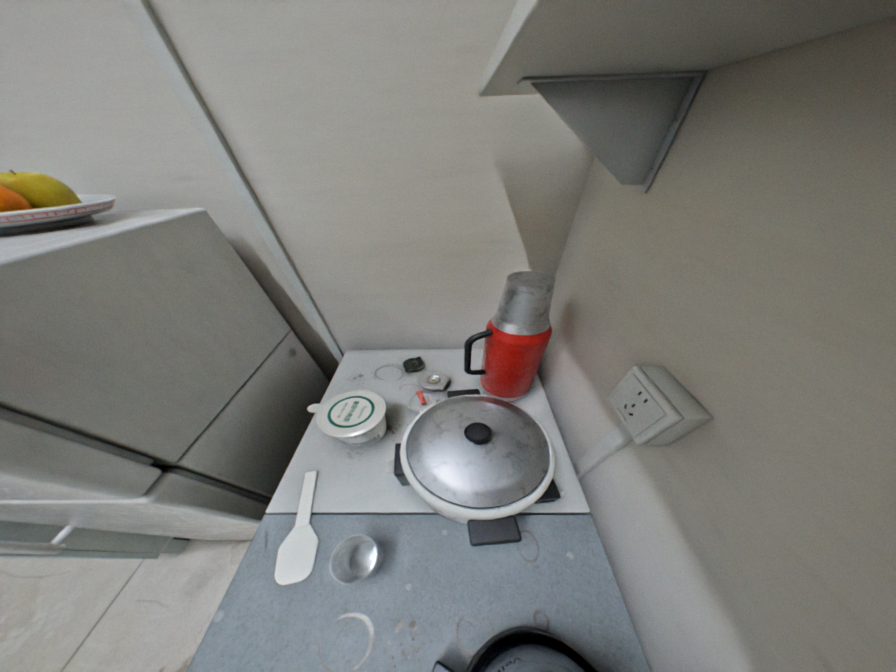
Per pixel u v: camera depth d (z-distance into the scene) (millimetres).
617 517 419
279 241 577
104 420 344
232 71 381
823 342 180
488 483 350
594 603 370
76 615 877
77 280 322
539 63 215
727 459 246
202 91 398
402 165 471
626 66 231
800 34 170
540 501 438
